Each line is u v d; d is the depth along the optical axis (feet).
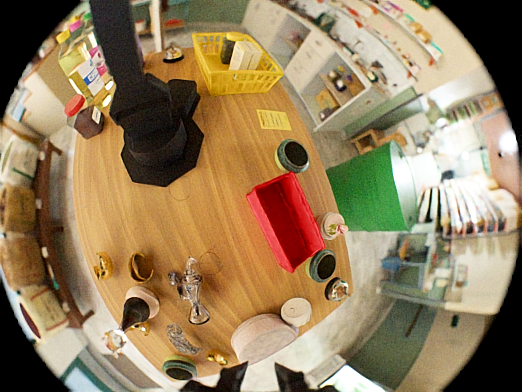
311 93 4.986
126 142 0.616
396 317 4.916
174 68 1.029
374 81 2.294
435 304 2.082
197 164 1.014
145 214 0.843
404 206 1.724
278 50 4.940
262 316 0.908
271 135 1.263
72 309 1.004
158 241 0.850
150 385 1.483
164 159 0.818
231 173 1.091
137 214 0.821
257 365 3.067
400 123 4.322
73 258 1.836
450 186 7.972
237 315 0.937
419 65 1.265
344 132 5.497
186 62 1.084
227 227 1.026
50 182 1.609
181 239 0.908
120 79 0.285
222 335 0.863
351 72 3.606
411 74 1.676
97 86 0.506
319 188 1.357
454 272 2.098
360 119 4.514
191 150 0.979
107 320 1.882
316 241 1.034
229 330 0.891
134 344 0.572
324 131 5.365
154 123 0.627
